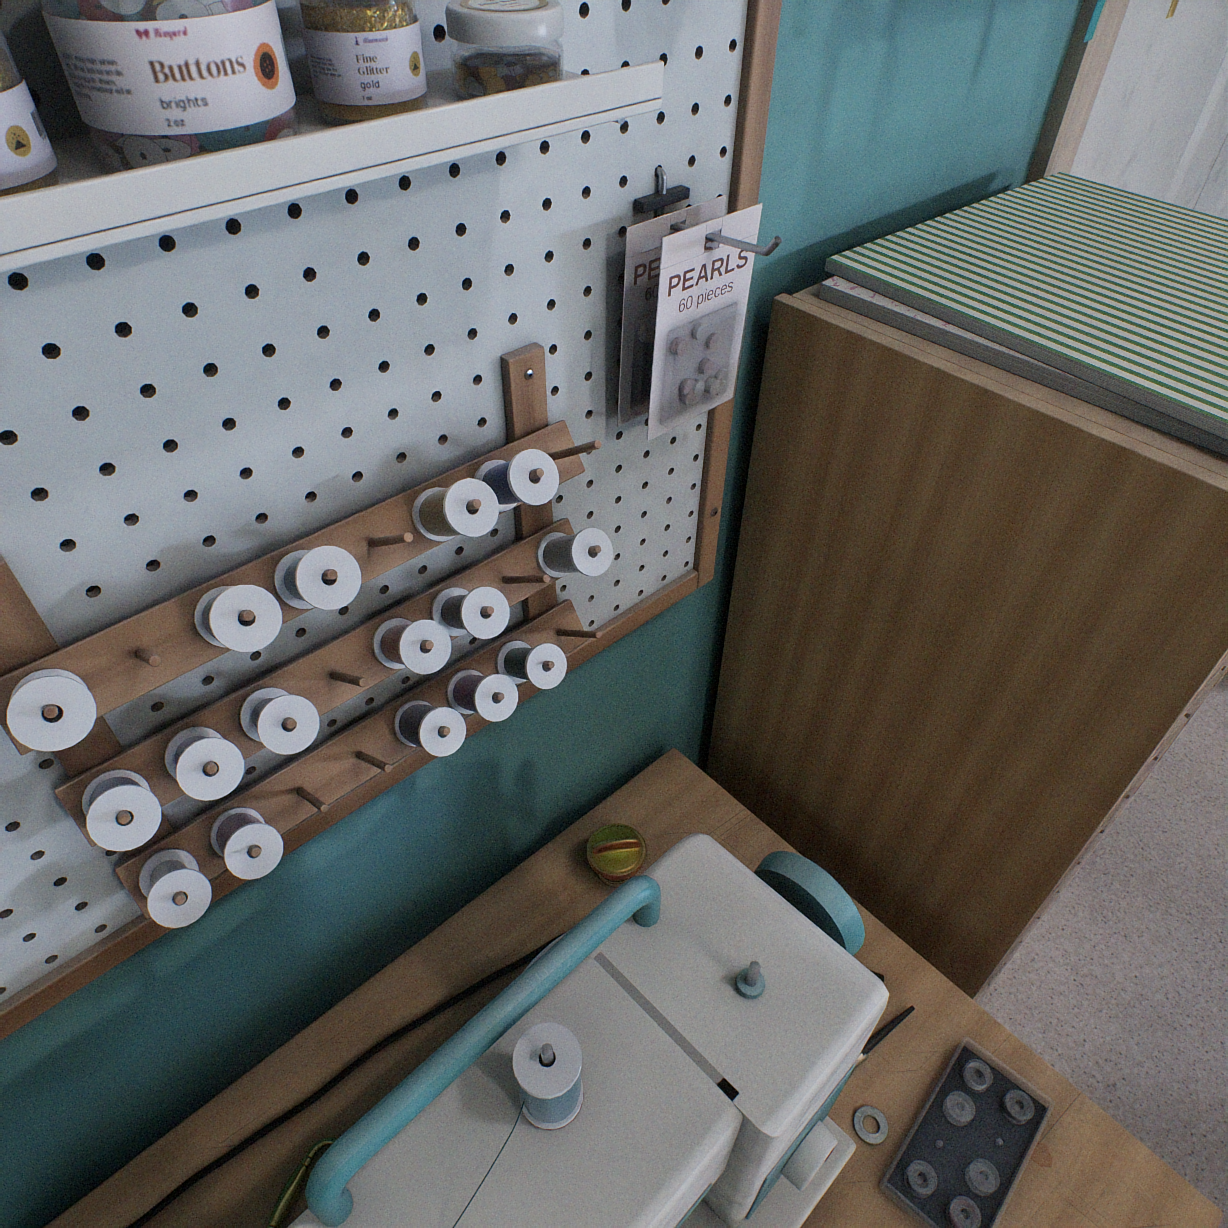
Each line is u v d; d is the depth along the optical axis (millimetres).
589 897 770
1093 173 894
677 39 424
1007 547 556
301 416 392
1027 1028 1417
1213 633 483
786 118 541
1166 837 1677
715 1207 518
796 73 527
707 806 839
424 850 700
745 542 749
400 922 734
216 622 352
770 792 909
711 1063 391
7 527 331
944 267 594
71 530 348
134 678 373
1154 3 791
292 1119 640
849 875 870
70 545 355
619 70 305
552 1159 363
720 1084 384
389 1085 657
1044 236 637
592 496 567
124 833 369
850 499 637
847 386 591
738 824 825
